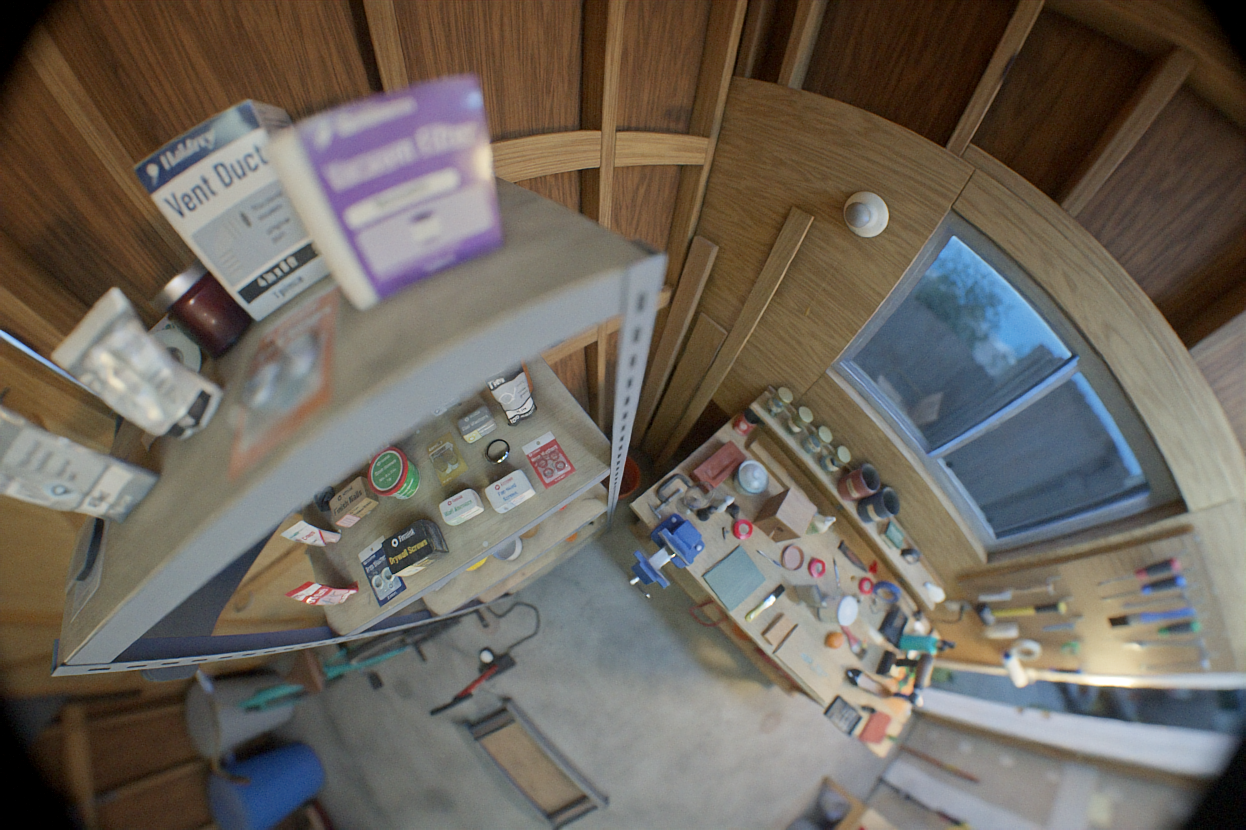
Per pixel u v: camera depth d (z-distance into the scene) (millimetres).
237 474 71
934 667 904
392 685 873
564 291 169
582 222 230
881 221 413
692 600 1370
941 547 560
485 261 186
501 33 218
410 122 87
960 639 482
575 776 718
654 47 359
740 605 768
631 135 483
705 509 901
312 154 61
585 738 917
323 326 141
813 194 518
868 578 777
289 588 551
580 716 1005
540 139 388
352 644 943
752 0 243
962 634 475
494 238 187
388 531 409
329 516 389
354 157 80
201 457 66
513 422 550
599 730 958
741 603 772
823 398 829
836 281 607
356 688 770
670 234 951
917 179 301
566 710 1020
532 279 174
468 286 168
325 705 601
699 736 941
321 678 399
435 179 124
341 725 562
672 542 778
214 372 103
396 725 712
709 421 1618
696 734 951
